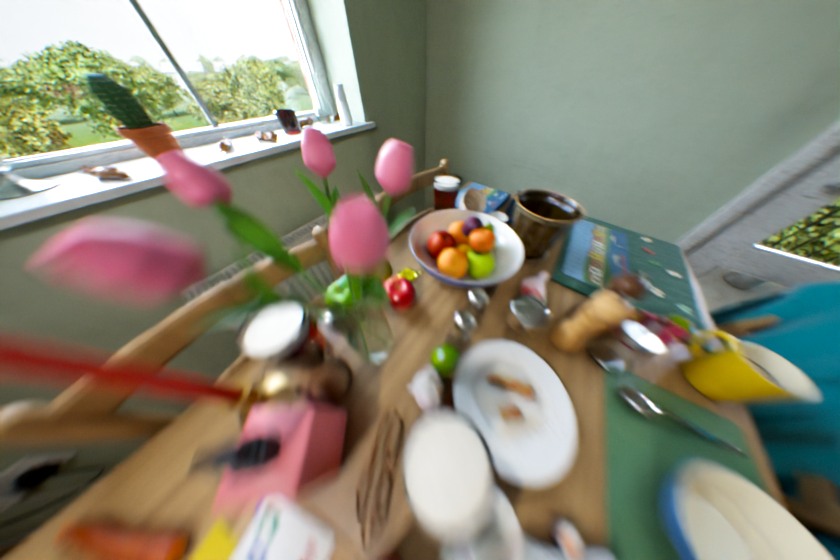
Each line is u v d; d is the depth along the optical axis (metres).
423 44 0.841
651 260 0.554
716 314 0.531
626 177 0.757
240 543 0.215
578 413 0.309
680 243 0.772
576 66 0.653
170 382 0.181
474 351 0.359
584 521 0.231
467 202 0.624
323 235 0.426
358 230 0.082
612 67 0.611
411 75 0.866
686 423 0.286
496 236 0.482
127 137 0.393
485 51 0.761
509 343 0.370
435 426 0.190
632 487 0.248
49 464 0.455
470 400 0.310
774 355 0.284
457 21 0.750
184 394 0.195
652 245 0.603
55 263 0.362
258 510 0.232
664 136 0.637
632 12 0.530
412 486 0.161
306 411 0.206
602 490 0.249
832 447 0.288
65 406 0.221
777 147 0.528
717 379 0.303
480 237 0.416
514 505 0.241
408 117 0.968
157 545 0.199
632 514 0.232
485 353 0.359
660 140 0.648
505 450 0.268
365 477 0.257
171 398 0.634
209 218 0.525
